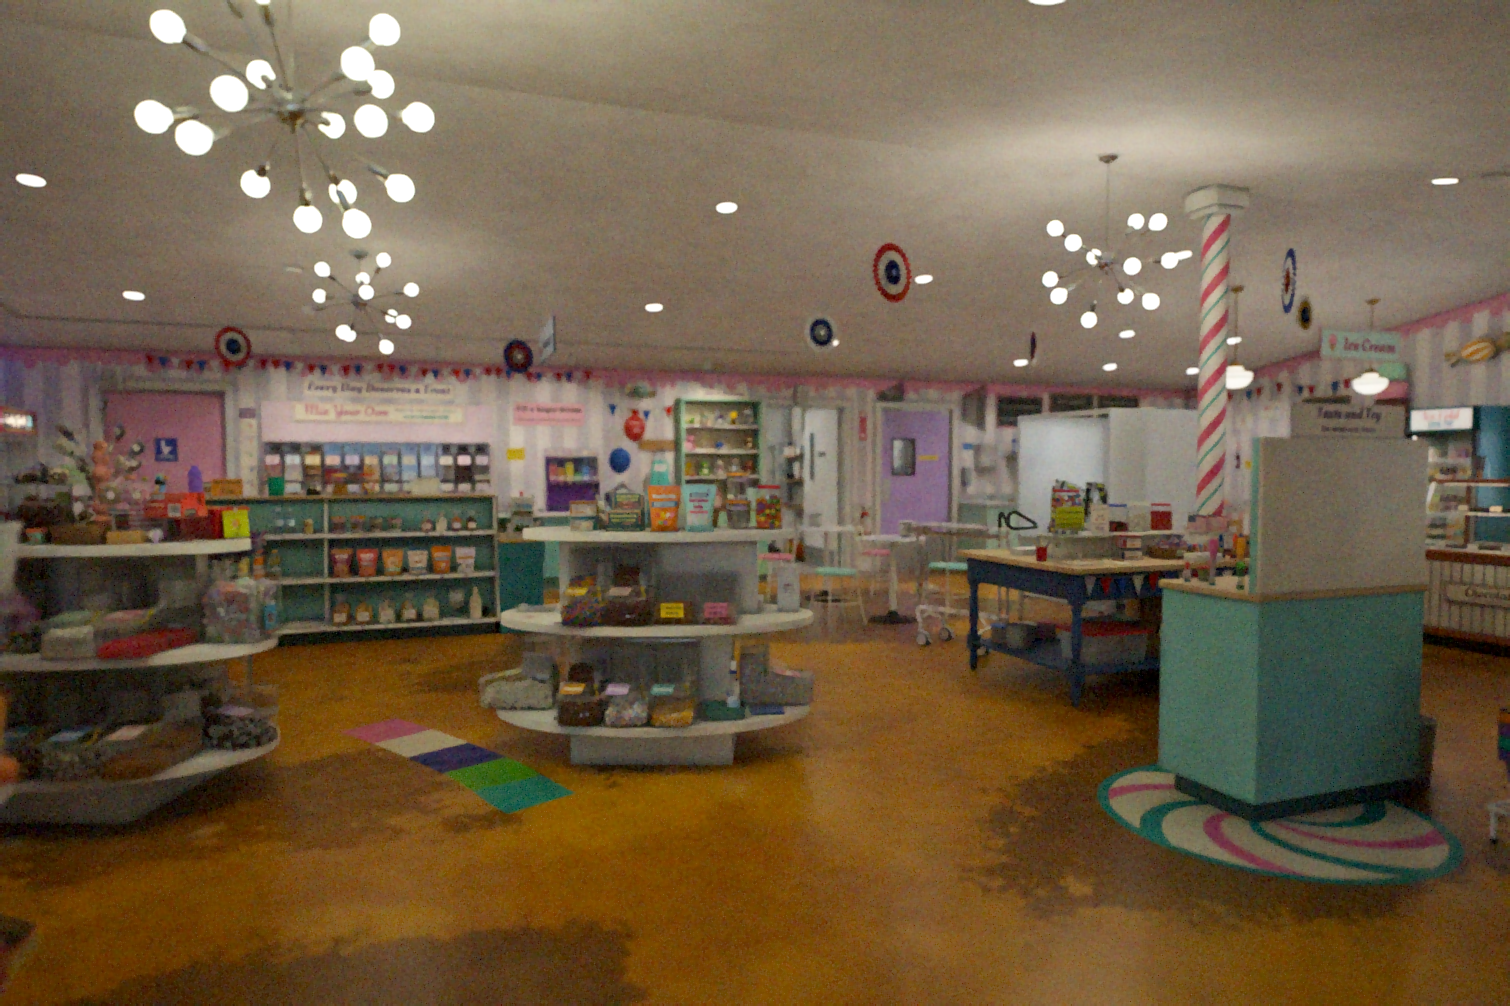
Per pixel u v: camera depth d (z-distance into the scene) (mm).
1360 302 9740
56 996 2347
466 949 2575
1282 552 3449
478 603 7461
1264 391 12462
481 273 7551
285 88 3045
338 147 5443
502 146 5536
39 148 5272
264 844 3296
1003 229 7236
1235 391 12906
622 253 7294
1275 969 2469
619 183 6098
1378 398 10624
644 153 5716
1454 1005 2303
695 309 8764
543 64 4406
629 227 6807
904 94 4589
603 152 5676
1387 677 3679
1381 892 2917
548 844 3295
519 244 7006
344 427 9718
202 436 9357
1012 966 2485
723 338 9765
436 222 6539
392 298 8016
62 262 6870
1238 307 9676
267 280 7446
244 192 5935
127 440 9132
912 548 12269
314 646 6978
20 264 6865
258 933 2664
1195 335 10691
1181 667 3777
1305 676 3519
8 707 3529
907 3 3347
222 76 4686
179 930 2682
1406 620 3703
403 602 7581
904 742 4520
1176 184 6589
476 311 8475
